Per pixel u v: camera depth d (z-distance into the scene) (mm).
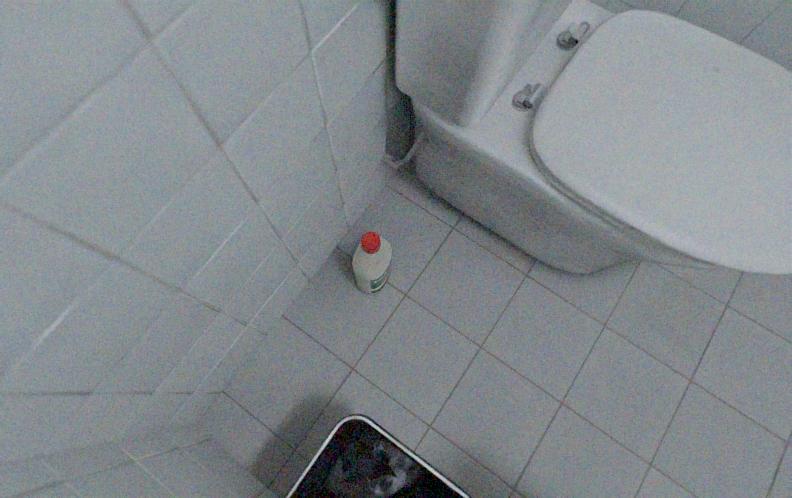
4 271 344
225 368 908
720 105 672
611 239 702
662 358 999
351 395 977
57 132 315
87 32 293
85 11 285
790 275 1059
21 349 405
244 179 559
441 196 1114
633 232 642
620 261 887
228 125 470
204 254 580
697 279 1057
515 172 703
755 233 609
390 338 1016
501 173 735
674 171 637
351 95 676
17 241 338
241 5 390
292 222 767
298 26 473
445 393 978
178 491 663
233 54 416
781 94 679
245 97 467
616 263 925
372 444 940
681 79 687
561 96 682
